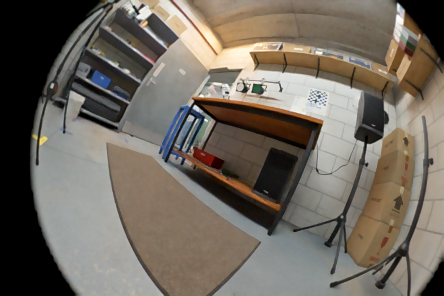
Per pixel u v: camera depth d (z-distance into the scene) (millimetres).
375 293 194
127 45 771
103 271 87
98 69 715
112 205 309
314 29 1360
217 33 2227
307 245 814
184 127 5348
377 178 886
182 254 330
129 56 1060
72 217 103
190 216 605
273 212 1386
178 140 5003
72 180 184
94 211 209
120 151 813
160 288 164
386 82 880
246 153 1677
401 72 456
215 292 237
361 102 780
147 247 267
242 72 2081
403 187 541
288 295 288
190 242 413
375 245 544
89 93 657
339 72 1342
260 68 1956
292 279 389
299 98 1563
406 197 504
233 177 1407
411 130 611
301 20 1287
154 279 179
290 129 1154
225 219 774
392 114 981
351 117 1248
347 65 1138
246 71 2061
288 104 1608
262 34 1981
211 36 2167
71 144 285
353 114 1242
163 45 1241
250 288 297
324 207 1191
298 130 1091
